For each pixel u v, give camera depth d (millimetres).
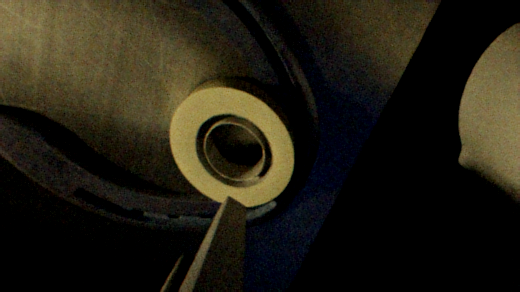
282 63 180
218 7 154
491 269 1845
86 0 143
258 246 246
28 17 140
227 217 128
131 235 208
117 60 158
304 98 190
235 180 193
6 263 180
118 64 159
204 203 205
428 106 1208
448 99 1221
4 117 150
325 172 231
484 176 243
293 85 187
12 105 154
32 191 176
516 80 198
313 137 206
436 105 1217
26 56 146
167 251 222
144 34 156
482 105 218
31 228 186
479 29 1112
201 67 171
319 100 201
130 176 188
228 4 157
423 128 1253
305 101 191
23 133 155
